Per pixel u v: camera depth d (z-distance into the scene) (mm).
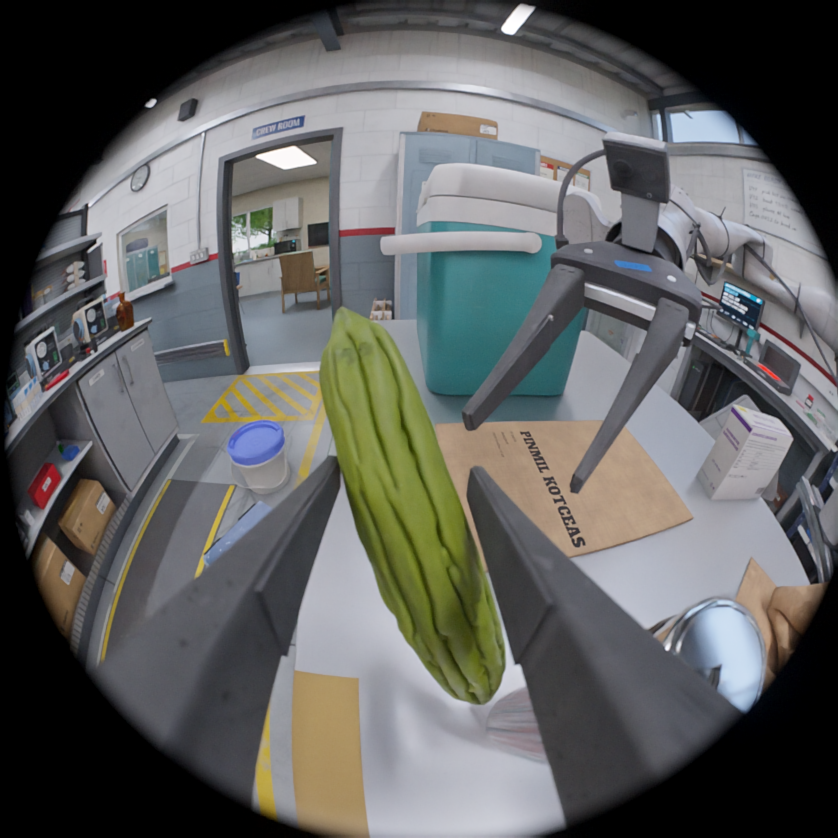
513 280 366
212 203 1515
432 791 76
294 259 3748
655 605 185
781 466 895
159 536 1005
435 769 93
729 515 254
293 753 88
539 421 413
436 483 88
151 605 701
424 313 460
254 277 5078
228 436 1717
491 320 399
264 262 4941
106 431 856
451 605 81
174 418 1507
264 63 709
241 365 2415
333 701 133
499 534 70
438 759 101
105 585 641
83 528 601
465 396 468
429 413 425
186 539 1043
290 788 282
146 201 1225
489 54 946
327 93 1121
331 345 94
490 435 382
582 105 1225
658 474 323
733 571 185
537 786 71
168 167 1110
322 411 1999
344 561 234
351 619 191
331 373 90
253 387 2257
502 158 1337
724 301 1189
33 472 433
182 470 1411
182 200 1391
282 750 419
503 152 1309
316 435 1782
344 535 257
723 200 927
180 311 1993
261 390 2219
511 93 1210
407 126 1440
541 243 326
